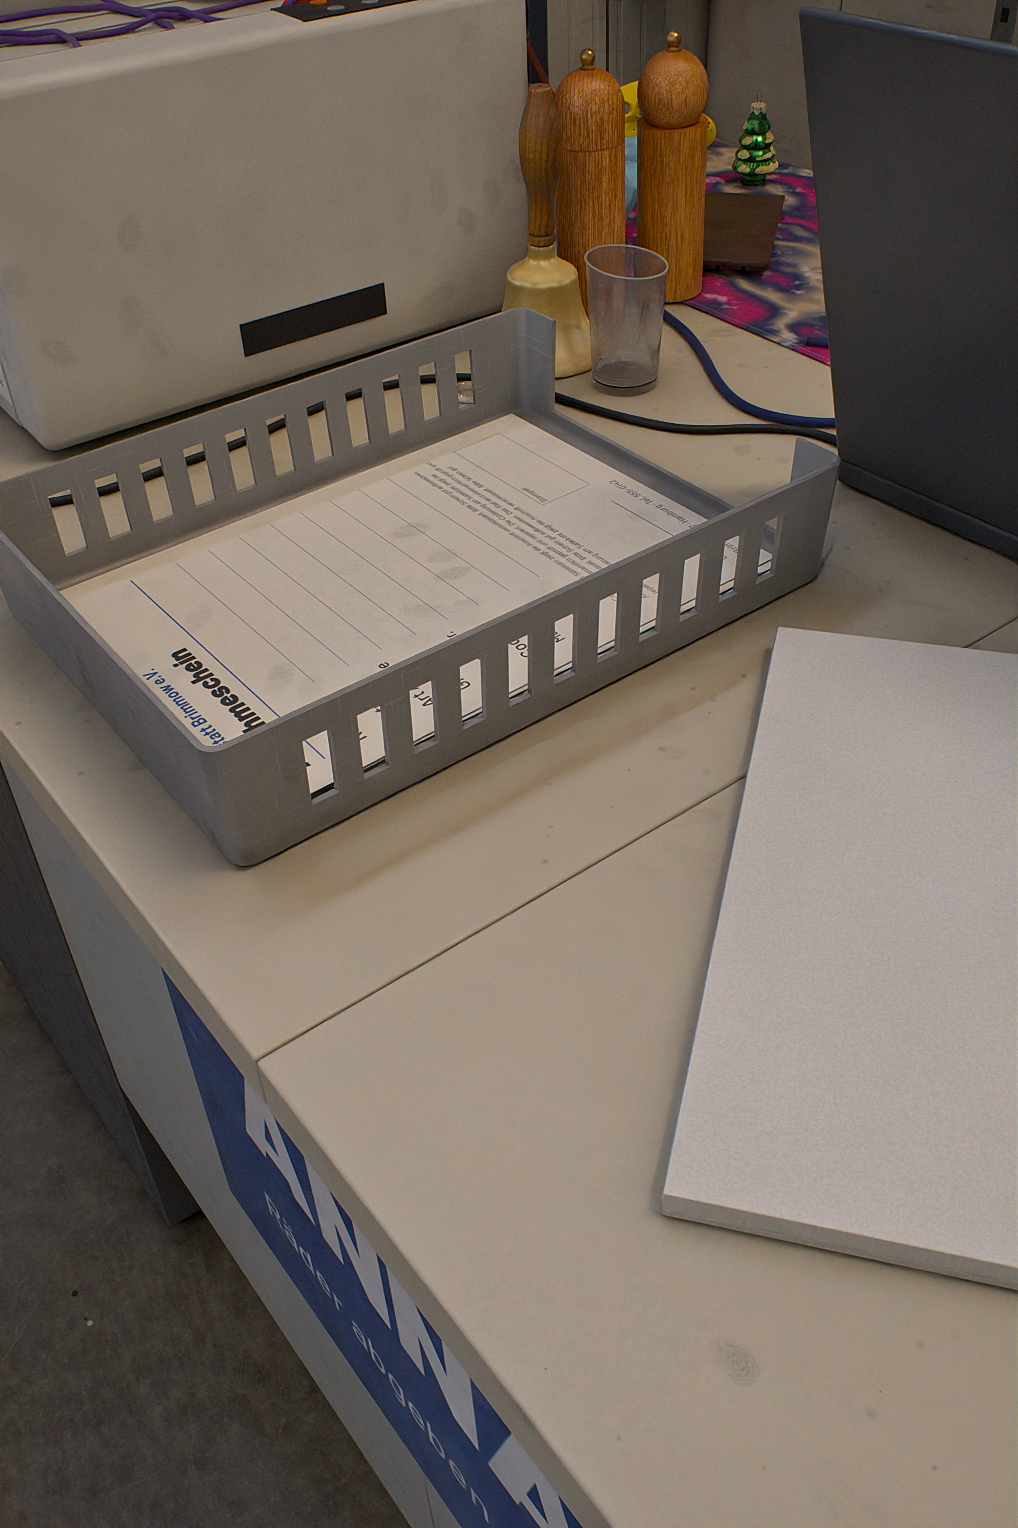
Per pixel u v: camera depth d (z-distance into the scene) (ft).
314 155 2.568
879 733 1.833
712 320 2.989
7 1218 4.184
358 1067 1.498
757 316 2.984
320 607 2.145
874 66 1.778
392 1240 1.343
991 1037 1.446
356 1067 1.498
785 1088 1.407
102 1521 3.507
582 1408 1.207
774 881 1.632
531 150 2.592
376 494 2.410
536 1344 1.253
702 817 1.782
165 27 2.954
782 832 1.695
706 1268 1.303
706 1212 1.322
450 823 1.792
